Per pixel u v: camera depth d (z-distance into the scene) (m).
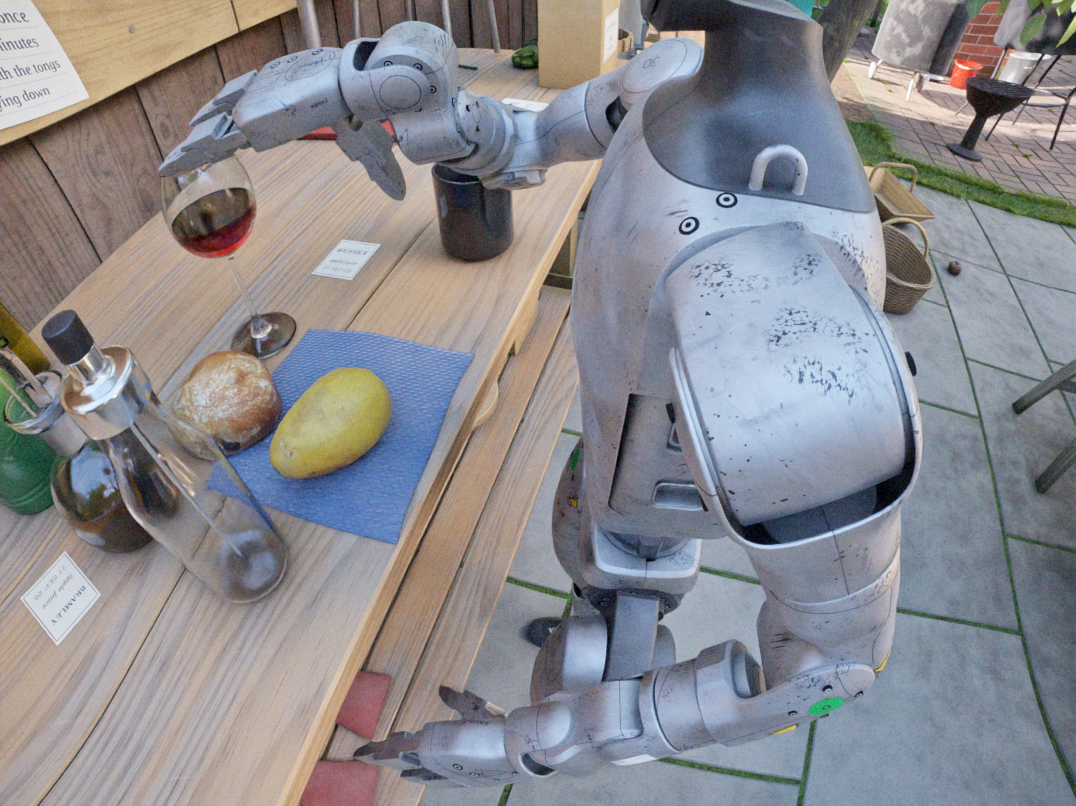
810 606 0.203
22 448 0.380
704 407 0.168
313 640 0.359
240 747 0.307
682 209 0.205
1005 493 1.353
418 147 0.359
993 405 1.572
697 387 0.171
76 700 0.316
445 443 0.464
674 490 0.336
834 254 0.191
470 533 1.119
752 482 0.166
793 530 0.204
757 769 0.978
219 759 0.300
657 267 0.208
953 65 4.206
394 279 0.605
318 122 0.336
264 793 0.289
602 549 0.501
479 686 1.126
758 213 0.192
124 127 0.724
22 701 0.314
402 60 0.303
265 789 0.291
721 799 0.946
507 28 2.082
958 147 2.951
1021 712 0.980
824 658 0.249
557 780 0.995
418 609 1.019
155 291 0.621
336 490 0.435
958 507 1.340
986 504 1.338
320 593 0.381
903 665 1.082
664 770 0.997
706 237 0.196
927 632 1.125
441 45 0.314
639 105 0.284
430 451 0.457
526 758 0.379
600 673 0.485
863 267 0.192
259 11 0.843
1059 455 1.292
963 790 0.897
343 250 0.645
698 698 0.297
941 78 4.082
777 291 0.170
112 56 0.622
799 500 0.169
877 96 3.594
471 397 0.496
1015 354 1.732
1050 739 0.950
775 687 0.266
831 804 0.910
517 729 0.368
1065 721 0.967
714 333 0.176
